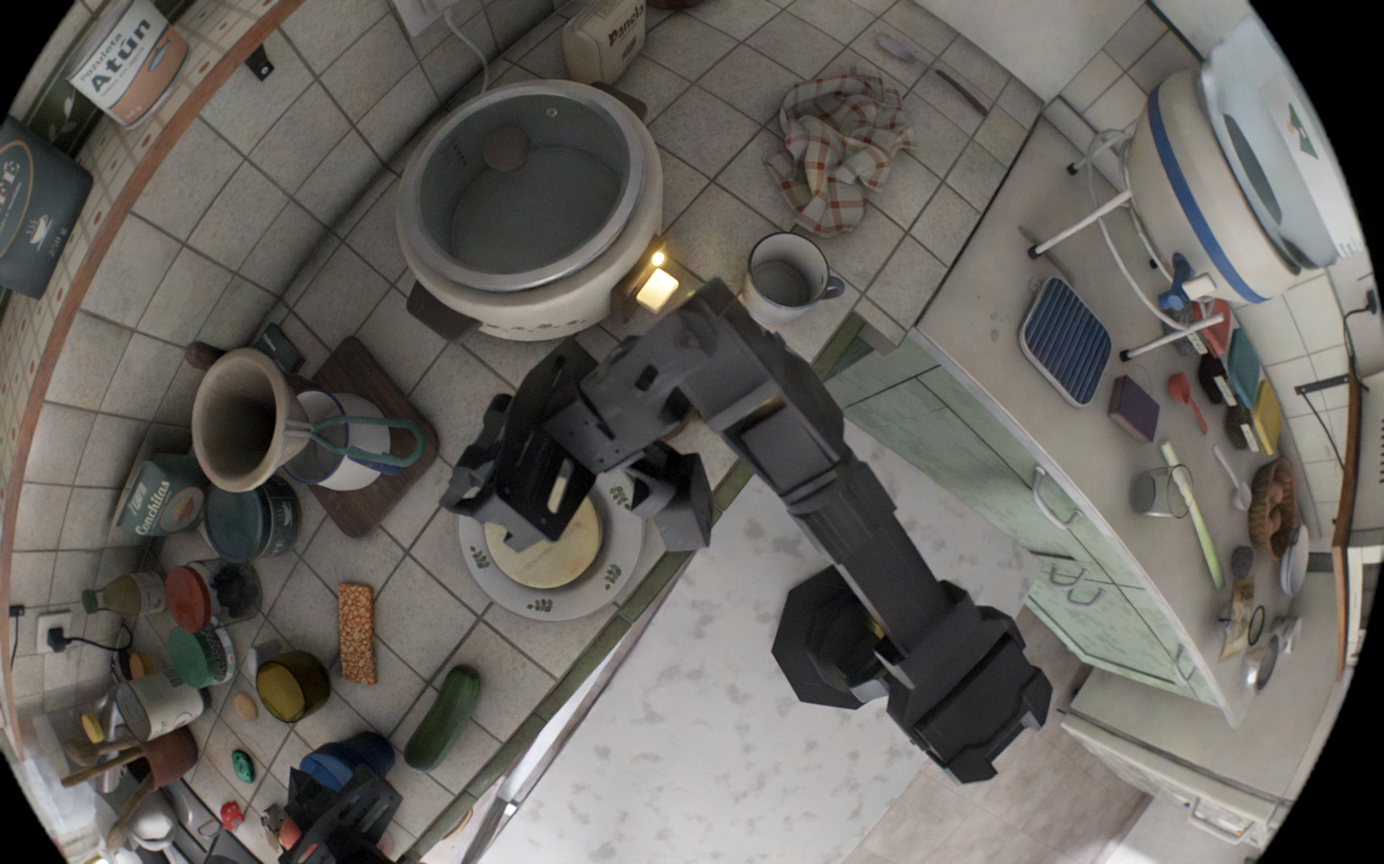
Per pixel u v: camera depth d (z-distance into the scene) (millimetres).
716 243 661
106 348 394
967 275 684
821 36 693
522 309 502
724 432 299
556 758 751
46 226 185
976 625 328
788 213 666
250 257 551
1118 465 667
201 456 393
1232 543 659
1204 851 817
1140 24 400
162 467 503
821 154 610
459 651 620
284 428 398
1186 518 662
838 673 686
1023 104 693
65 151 205
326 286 653
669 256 661
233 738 599
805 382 315
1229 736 683
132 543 577
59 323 217
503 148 442
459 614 624
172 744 529
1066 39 549
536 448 324
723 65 684
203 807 593
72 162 190
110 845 261
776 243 605
